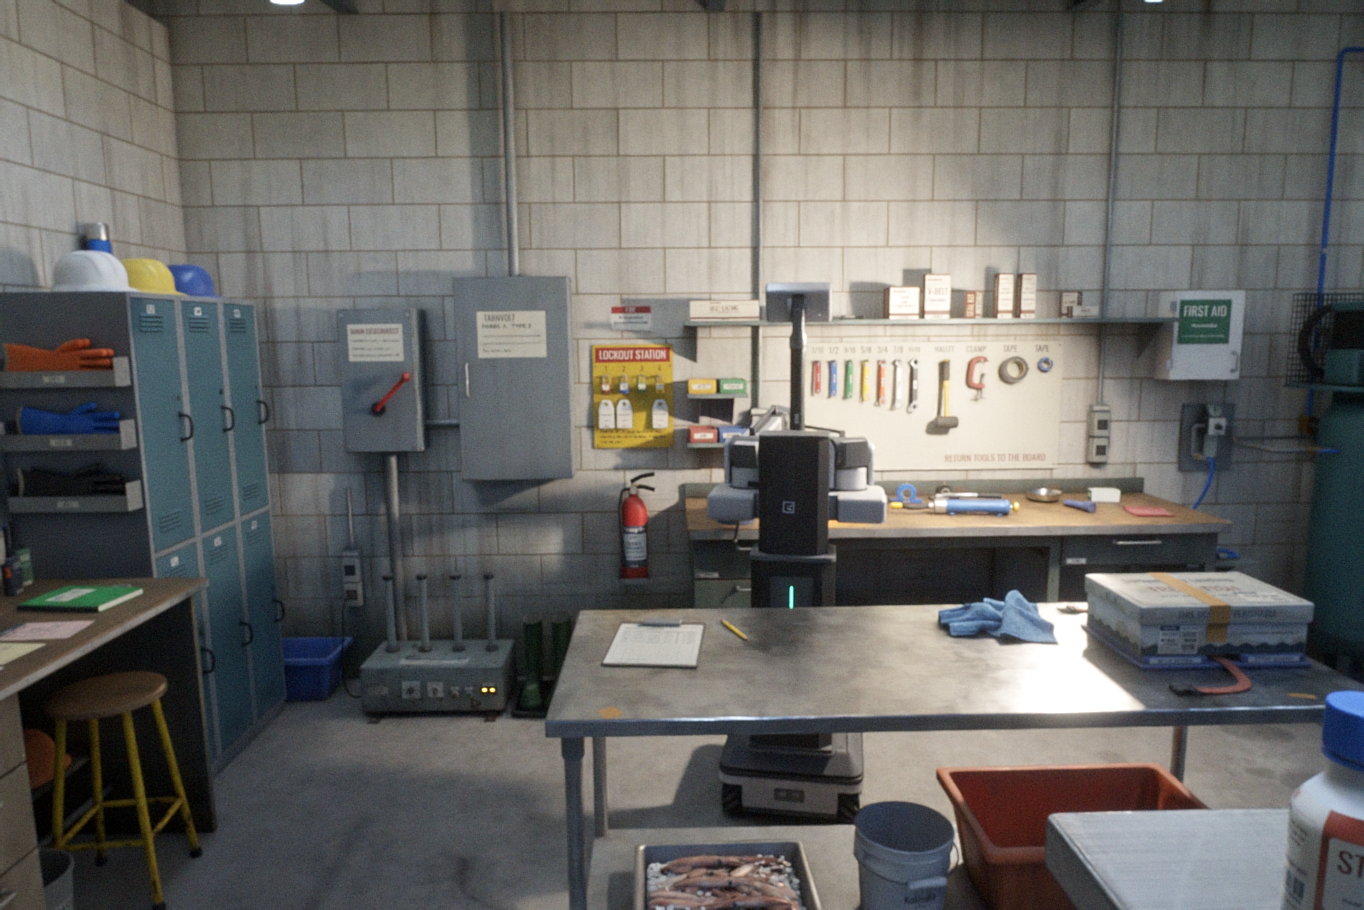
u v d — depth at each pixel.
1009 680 1.942
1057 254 4.038
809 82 3.909
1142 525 3.510
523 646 4.269
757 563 2.871
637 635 2.243
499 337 3.884
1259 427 4.172
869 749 3.505
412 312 3.871
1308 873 0.315
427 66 3.872
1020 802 2.371
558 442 3.957
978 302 3.927
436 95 3.891
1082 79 3.926
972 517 3.655
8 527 2.873
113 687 2.576
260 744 3.590
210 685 3.277
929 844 2.186
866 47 3.891
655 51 3.879
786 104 3.921
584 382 4.087
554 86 3.894
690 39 3.874
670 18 3.860
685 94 3.908
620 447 4.124
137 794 2.502
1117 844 0.384
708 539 3.490
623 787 3.229
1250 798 3.097
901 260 4.030
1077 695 1.858
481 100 3.897
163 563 2.982
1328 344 3.838
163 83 3.795
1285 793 3.127
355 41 3.852
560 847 2.852
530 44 3.866
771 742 2.937
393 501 4.066
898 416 4.121
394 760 3.448
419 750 3.531
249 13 3.827
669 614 2.426
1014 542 3.559
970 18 3.881
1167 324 4.003
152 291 3.146
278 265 3.986
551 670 4.289
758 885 2.205
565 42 3.867
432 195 3.953
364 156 3.923
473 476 3.974
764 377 4.098
